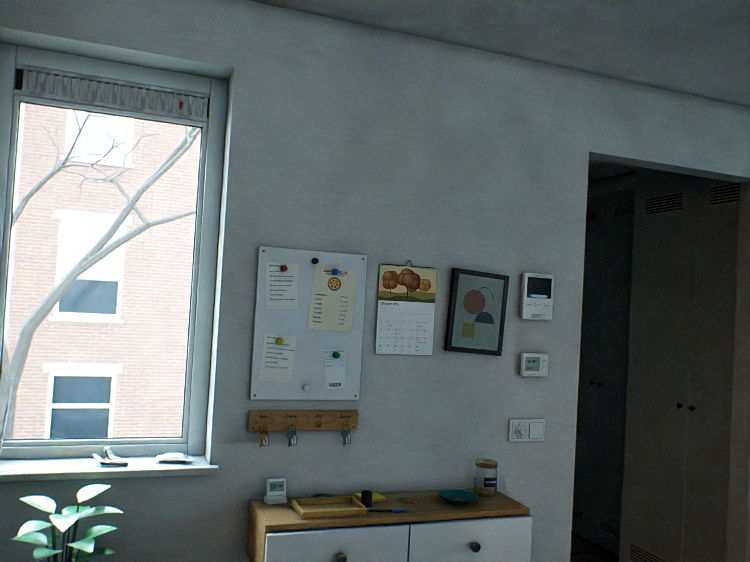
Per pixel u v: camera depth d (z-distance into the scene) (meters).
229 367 2.032
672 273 3.552
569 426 2.469
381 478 2.204
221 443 2.021
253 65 2.066
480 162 2.347
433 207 2.280
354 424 2.159
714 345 3.267
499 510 2.075
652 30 2.113
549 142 2.450
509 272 2.384
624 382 4.122
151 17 1.961
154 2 1.964
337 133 2.161
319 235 2.136
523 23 2.116
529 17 2.071
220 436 2.020
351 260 2.161
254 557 1.924
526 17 2.072
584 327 4.518
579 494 4.456
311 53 2.132
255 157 2.066
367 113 2.198
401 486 2.229
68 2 1.882
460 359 2.311
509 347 2.381
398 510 1.996
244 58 2.056
